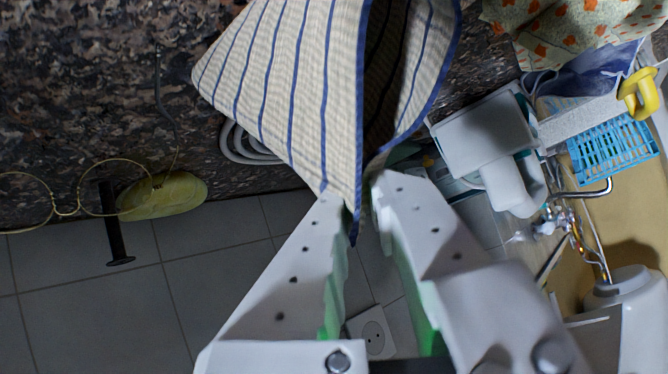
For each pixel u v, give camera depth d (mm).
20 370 234
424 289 66
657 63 494
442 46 80
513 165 354
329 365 55
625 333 1201
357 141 84
